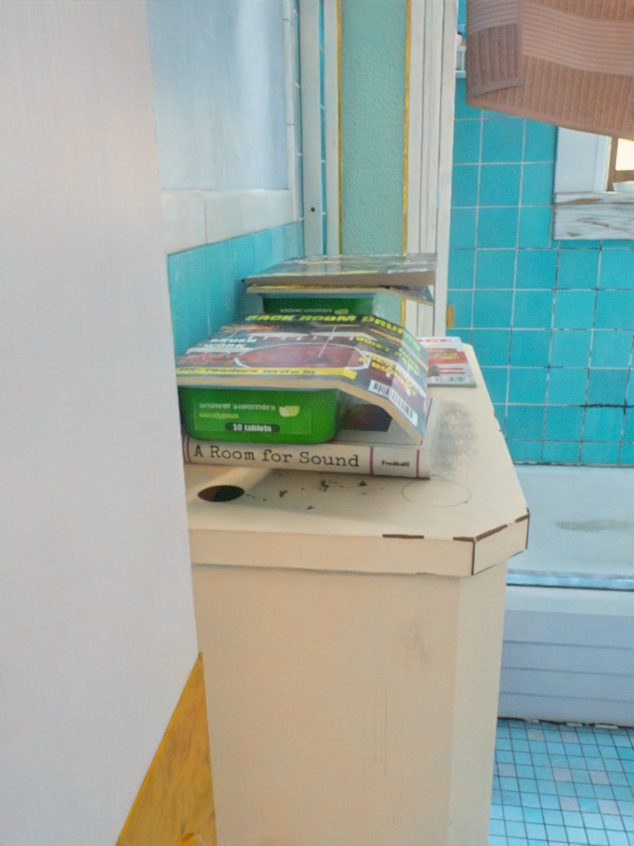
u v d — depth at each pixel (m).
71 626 0.188
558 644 1.508
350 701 0.528
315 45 1.228
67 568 0.185
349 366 0.537
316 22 1.217
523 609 1.489
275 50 1.069
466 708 0.529
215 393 0.549
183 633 0.287
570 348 2.033
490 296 2.016
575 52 1.220
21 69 0.158
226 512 0.509
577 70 1.229
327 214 1.319
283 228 1.131
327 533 0.476
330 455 0.566
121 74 0.214
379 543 0.475
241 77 0.868
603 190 1.903
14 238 0.157
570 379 2.059
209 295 0.727
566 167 1.874
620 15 1.163
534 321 2.022
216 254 0.748
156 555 0.253
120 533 0.220
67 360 0.183
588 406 2.075
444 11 1.238
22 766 0.164
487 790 0.577
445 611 0.496
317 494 0.536
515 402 2.100
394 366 0.588
